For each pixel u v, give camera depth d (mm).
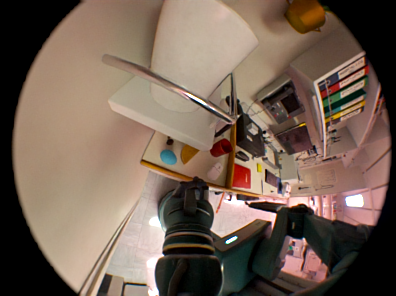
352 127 280
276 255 127
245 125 642
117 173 152
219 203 1254
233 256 148
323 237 56
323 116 295
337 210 1056
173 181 1060
